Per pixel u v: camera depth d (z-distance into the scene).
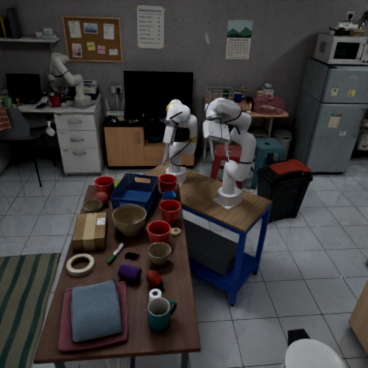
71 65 3.426
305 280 2.381
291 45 3.552
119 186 1.801
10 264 2.381
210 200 2.060
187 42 3.427
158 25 3.310
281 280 2.371
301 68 3.694
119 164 3.609
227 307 2.149
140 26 3.297
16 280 2.260
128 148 3.521
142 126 3.401
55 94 3.451
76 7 3.160
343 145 3.589
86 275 1.368
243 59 3.577
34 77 3.301
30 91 3.330
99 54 3.389
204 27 3.370
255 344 1.932
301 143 3.798
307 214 3.094
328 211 3.152
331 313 2.143
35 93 3.342
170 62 3.514
